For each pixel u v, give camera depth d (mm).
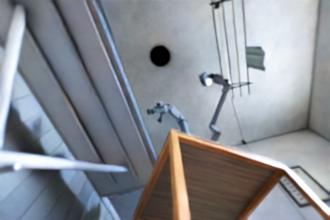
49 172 742
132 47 2214
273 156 2542
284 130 2906
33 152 692
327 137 2550
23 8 498
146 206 738
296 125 2878
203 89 2511
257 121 2798
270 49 2330
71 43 553
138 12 2055
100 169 563
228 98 2596
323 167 2166
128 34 2148
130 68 2323
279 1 2096
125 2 2005
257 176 703
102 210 1046
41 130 758
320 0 2108
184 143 612
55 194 743
